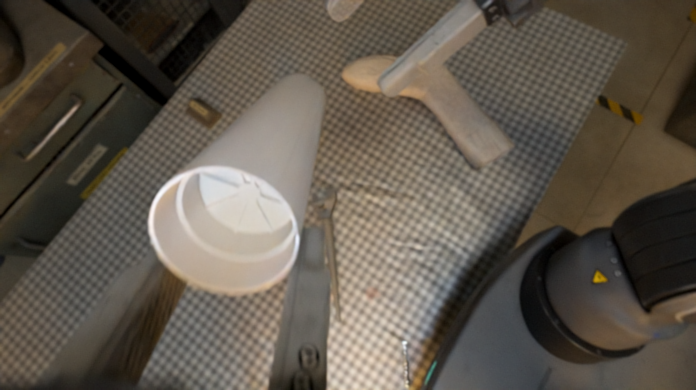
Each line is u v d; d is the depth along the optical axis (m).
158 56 1.215
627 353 0.446
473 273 0.719
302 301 0.114
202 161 0.117
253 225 0.161
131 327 0.107
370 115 0.828
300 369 0.095
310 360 0.097
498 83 0.824
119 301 0.112
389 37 0.879
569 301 0.435
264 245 0.152
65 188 0.984
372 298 0.721
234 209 0.157
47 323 0.758
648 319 0.378
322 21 0.906
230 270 0.141
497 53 0.844
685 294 0.318
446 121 0.775
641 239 0.356
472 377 0.494
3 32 0.723
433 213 0.757
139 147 0.852
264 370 0.702
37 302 0.772
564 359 0.487
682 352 0.483
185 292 0.753
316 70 0.870
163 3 1.325
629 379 0.480
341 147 0.812
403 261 0.736
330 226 0.744
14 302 0.776
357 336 0.705
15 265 1.103
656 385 0.475
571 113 0.792
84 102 0.895
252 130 0.148
